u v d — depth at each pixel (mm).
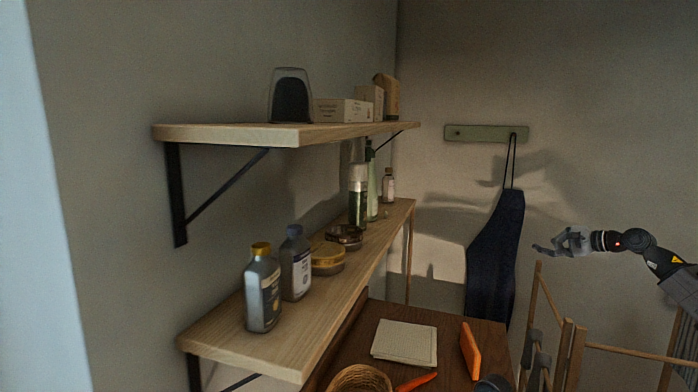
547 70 1631
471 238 1909
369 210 1105
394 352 1232
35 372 447
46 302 406
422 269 2041
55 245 377
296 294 623
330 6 978
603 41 1539
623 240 872
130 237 443
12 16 327
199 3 519
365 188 987
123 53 413
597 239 917
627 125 1572
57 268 385
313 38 893
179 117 502
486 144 1785
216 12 554
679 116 1504
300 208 906
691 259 1595
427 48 1785
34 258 395
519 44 1647
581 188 1684
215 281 608
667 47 1471
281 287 629
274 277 541
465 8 1691
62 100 356
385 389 1025
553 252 1011
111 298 425
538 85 1655
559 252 990
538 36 1615
